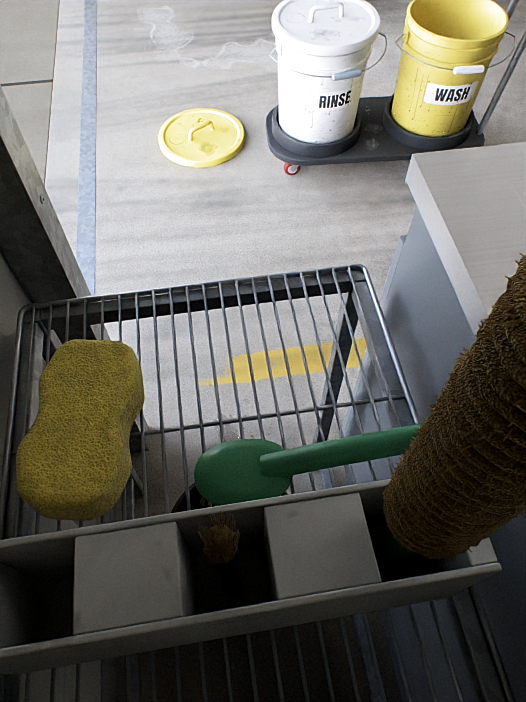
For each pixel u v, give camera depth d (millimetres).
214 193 1884
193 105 2153
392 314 773
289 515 418
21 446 534
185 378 1493
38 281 801
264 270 1699
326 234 1781
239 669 1125
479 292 512
